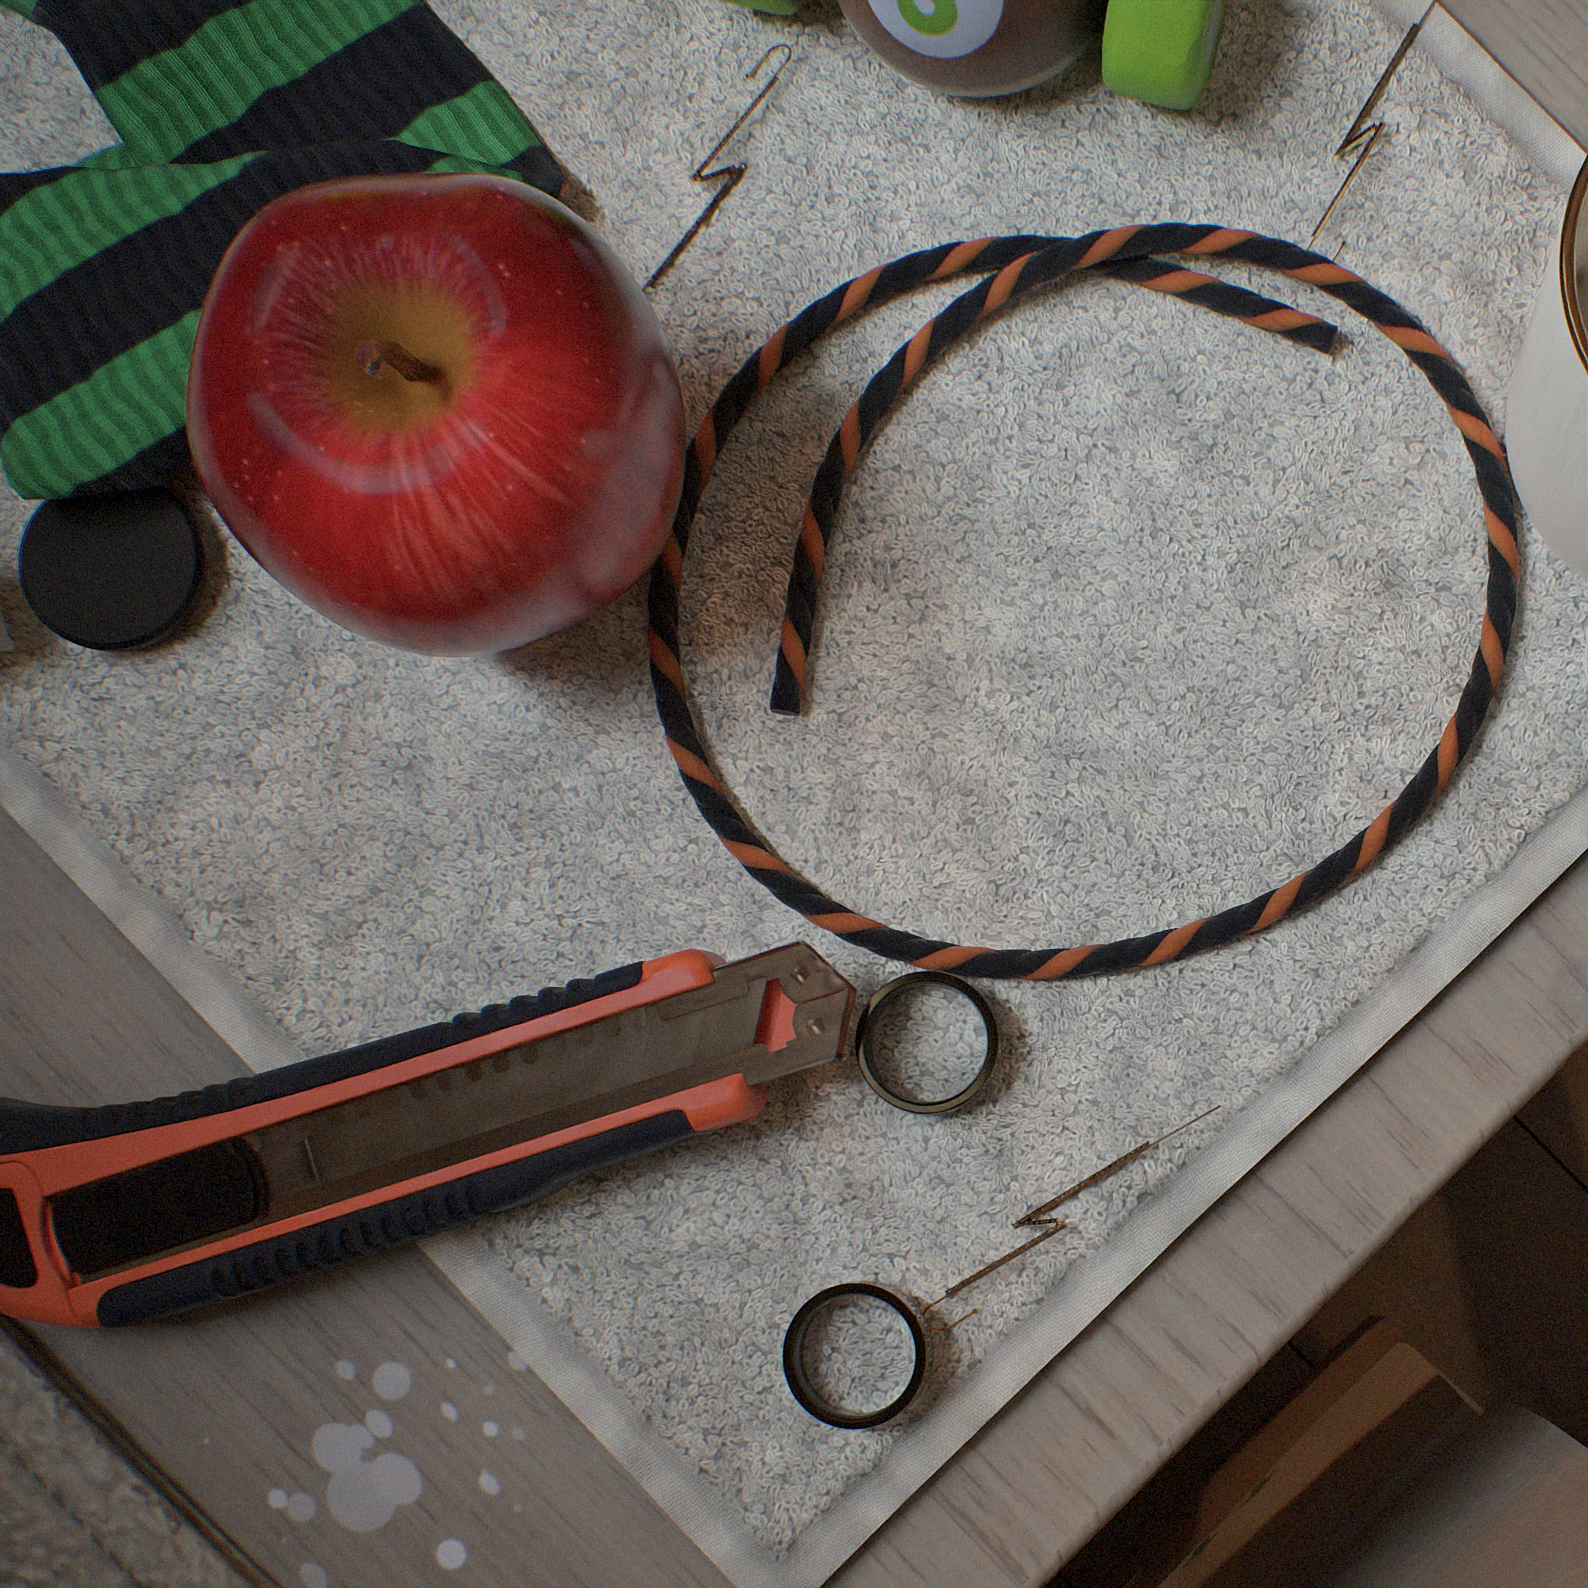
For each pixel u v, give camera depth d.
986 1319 0.474
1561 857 0.481
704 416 0.488
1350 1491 0.679
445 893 0.481
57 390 0.469
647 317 0.432
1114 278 0.488
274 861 0.481
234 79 0.483
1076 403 0.489
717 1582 0.474
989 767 0.483
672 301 0.490
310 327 0.413
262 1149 0.463
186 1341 0.478
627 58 0.494
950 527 0.487
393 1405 0.477
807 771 0.483
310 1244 0.458
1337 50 0.494
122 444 0.468
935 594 0.486
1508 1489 0.514
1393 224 0.492
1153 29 0.465
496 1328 0.473
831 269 0.491
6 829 0.486
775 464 0.487
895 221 0.492
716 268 0.491
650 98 0.494
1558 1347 1.252
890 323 0.490
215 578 0.485
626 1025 0.459
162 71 0.479
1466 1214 1.257
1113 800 0.482
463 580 0.414
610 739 0.483
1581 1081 1.263
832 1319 0.474
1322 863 0.477
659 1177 0.476
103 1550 0.466
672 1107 0.456
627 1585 0.474
